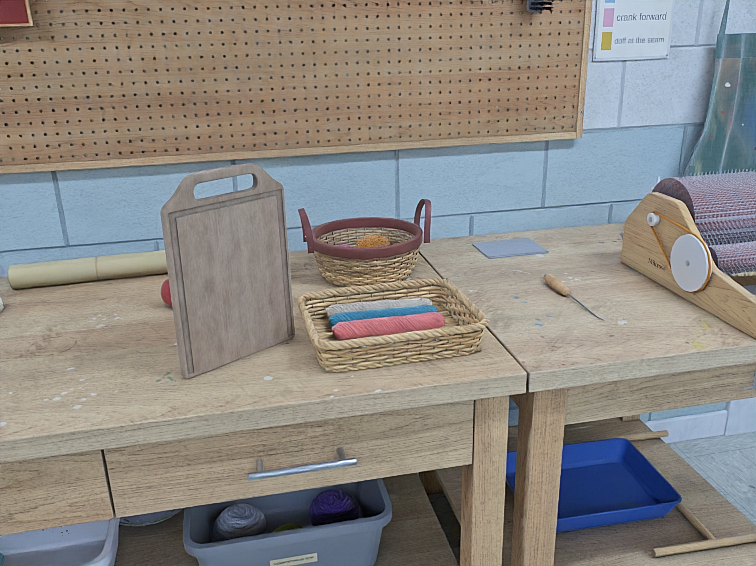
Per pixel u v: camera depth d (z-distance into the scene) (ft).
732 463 7.032
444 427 3.788
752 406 7.426
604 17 5.738
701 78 6.121
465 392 3.659
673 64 6.023
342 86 5.423
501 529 4.106
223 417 3.415
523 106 5.782
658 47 5.921
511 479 6.014
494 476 3.966
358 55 5.371
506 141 5.838
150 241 5.601
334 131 5.526
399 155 5.785
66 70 4.986
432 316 4.140
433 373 3.720
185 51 5.107
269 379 3.703
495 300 4.668
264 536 4.668
